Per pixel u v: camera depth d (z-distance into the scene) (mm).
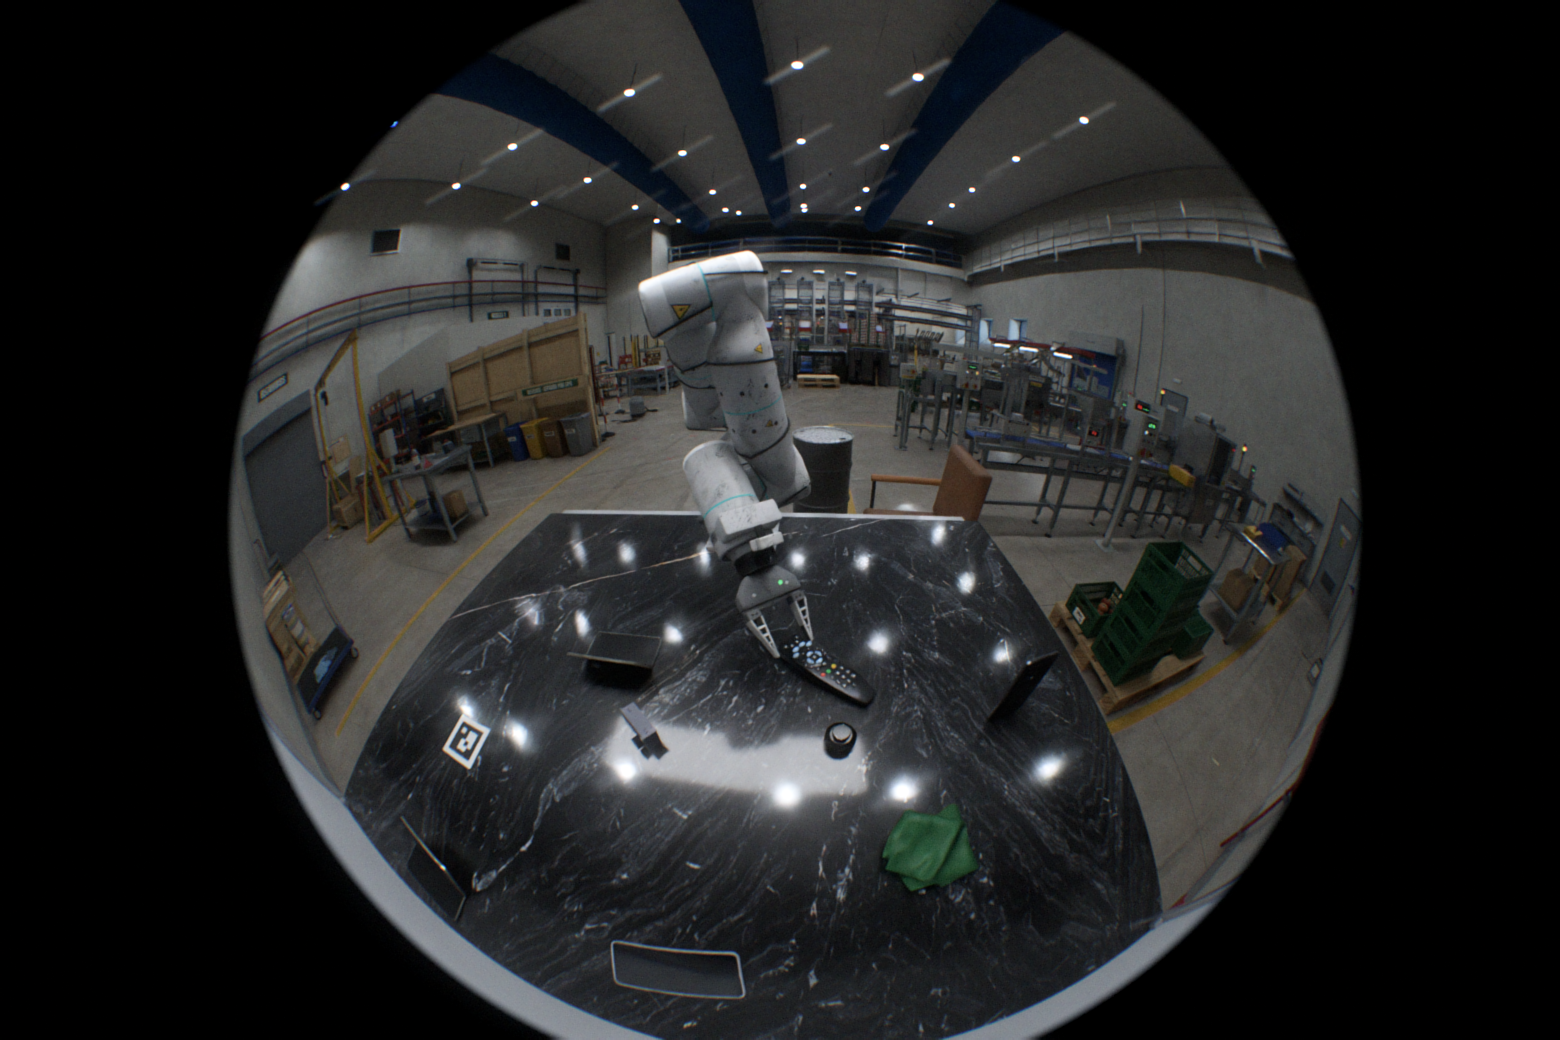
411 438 4917
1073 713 460
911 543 984
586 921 179
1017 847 281
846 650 653
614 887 243
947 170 7861
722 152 7648
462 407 4668
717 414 790
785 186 9551
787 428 597
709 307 421
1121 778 309
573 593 768
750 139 5589
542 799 332
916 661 621
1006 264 11727
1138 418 1903
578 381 4489
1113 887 140
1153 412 4292
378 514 2919
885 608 755
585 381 4495
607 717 494
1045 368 11480
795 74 3337
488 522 2913
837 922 232
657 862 294
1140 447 1962
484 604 691
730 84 2935
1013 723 474
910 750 461
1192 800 474
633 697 538
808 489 687
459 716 404
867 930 217
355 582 1685
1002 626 683
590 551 931
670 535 1015
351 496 2994
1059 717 462
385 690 968
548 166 5255
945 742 466
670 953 168
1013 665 586
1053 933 125
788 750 472
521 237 7704
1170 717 977
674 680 580
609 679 565
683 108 4465
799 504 2753
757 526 494
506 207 6069
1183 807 483
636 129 5002
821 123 5889
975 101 2585
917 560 911
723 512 507
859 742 482
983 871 264
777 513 540
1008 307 13343
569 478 3899
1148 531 2806
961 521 1098
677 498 3333
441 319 5684
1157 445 4385
